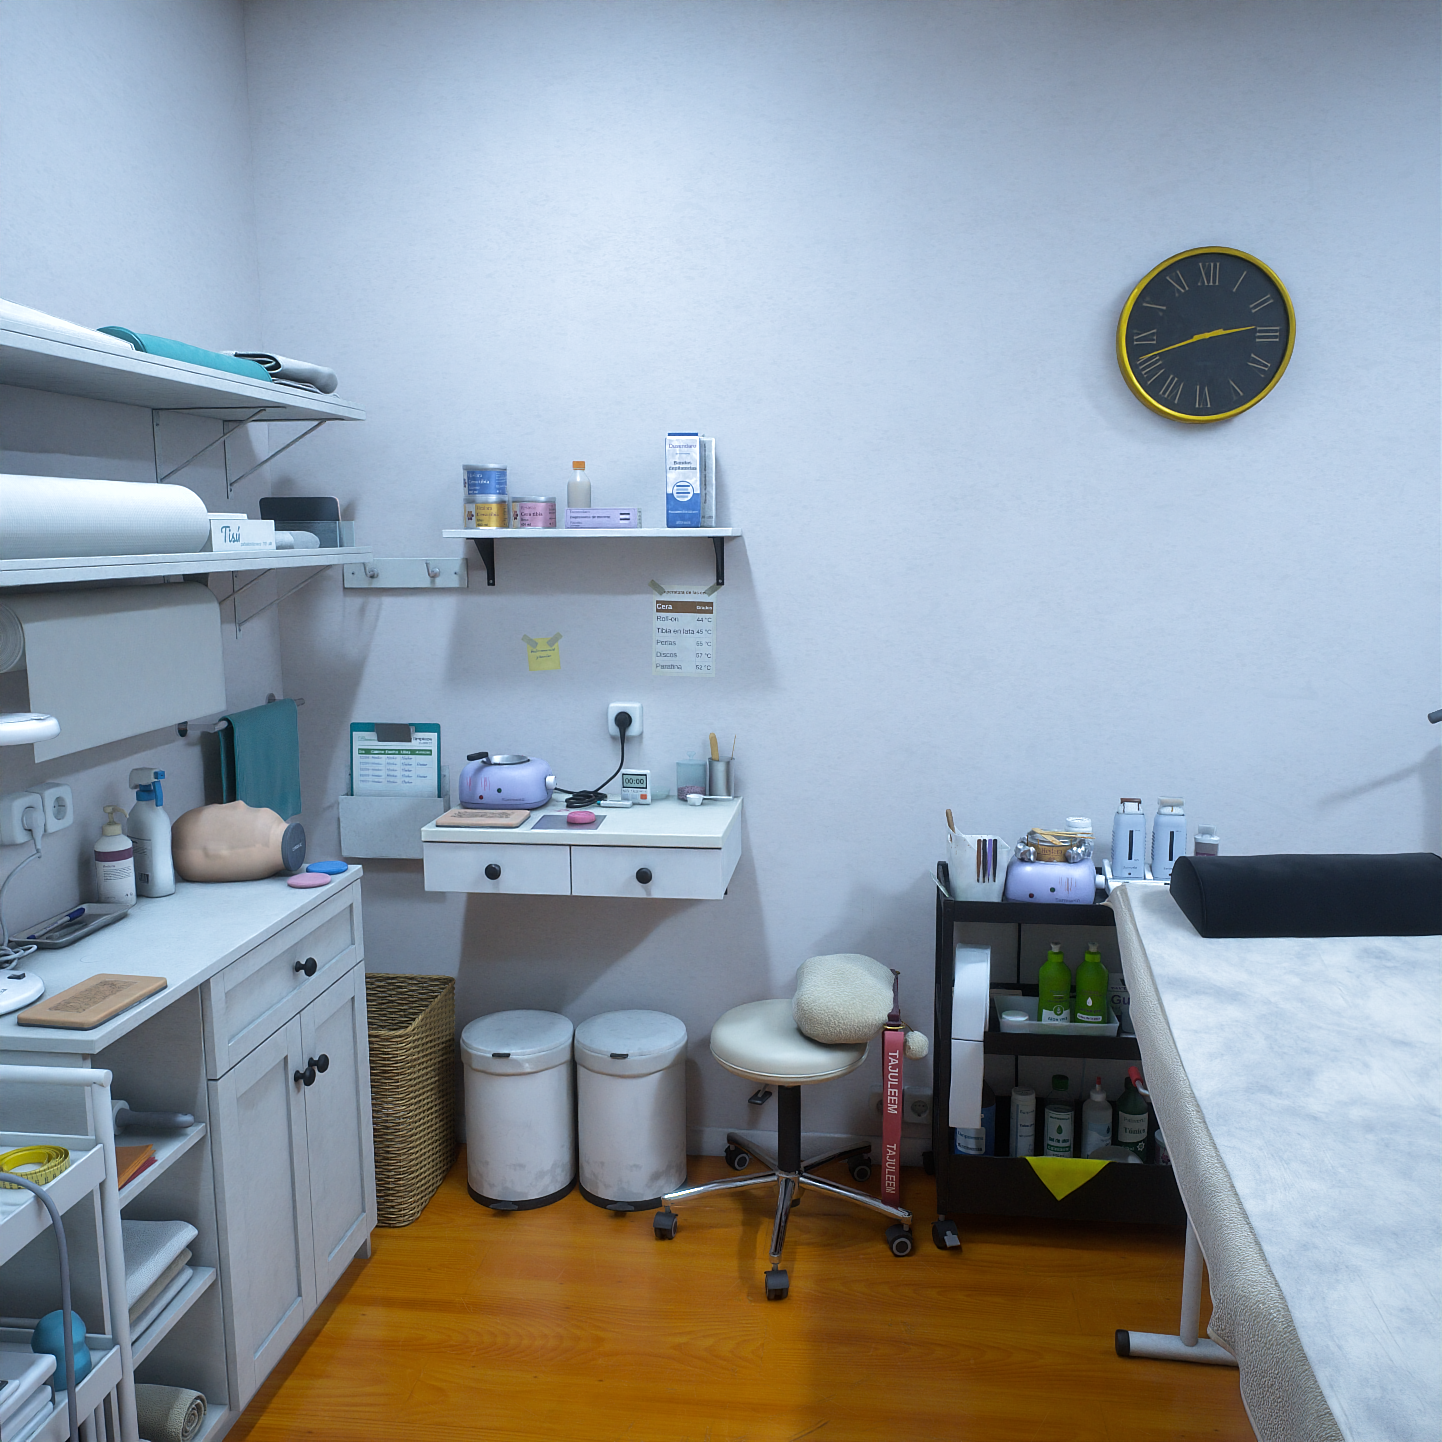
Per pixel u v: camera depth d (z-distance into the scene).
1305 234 2.701
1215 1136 1.666
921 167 2.772
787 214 2.819
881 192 2.789
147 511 2.046
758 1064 2.640
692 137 2.819
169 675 2.344
